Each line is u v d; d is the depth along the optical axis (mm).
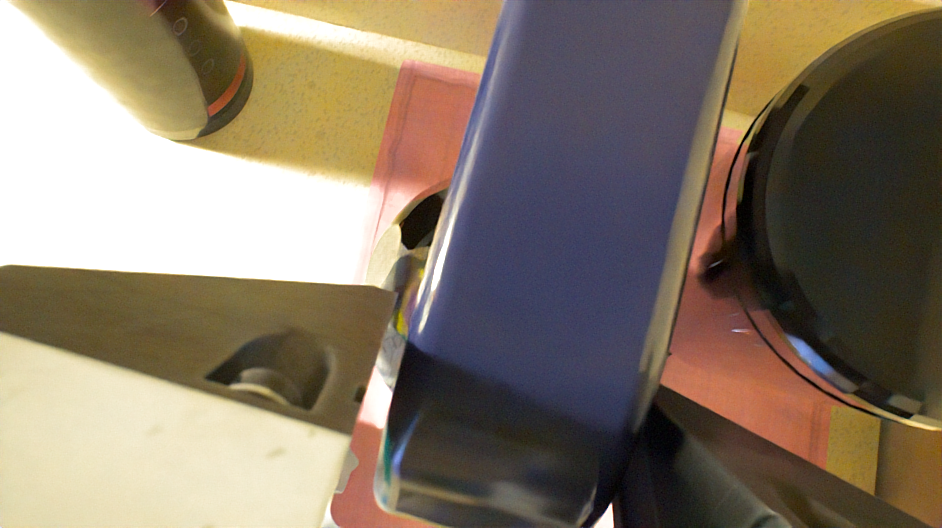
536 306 76
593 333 76
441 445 80
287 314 71
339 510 291
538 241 77
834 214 98
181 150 320
